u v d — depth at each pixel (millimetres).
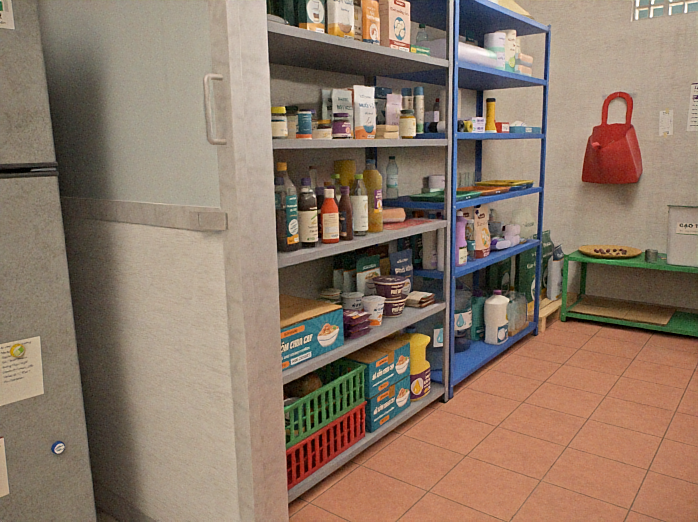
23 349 1388
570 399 2791
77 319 1883
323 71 2527
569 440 2407
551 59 4206
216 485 1556
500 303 3291
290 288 2498
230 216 1340
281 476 1668
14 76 1323
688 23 3665
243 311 1368
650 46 3813
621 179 3897
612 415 2619
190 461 1614
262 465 1600
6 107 1316
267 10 1916
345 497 2046
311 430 2026
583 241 4277
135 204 1567
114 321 1742
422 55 2313
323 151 2580
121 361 1755
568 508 1959
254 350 1409
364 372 2298
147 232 1561
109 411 1852
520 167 4420
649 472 2162
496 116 3986
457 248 2860
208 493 1586
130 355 1718
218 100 1301
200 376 1520
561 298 4191
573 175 4244
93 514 1592
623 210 4076
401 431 2512
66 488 1522
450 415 2652
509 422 2573
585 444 2372
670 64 3761
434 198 2754
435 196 2749
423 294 2643
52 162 1410
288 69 2357
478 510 1958
